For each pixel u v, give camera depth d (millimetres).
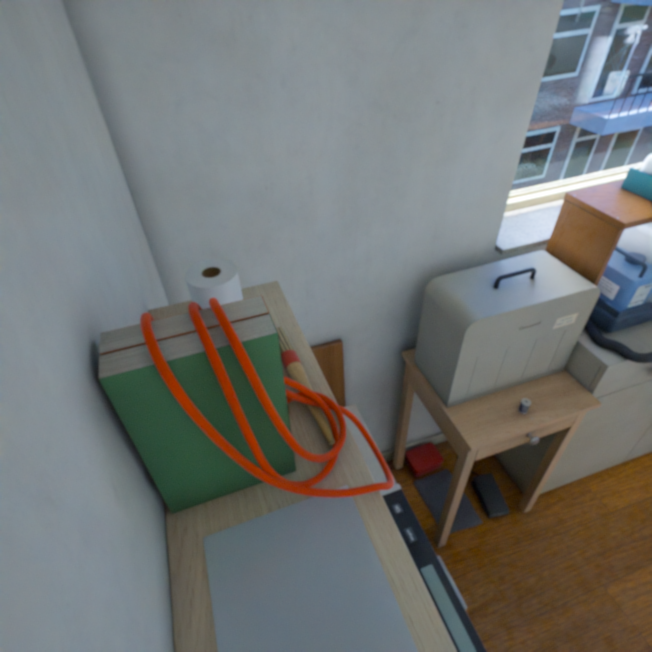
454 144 1131
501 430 1296
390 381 1676
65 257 348
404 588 402
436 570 891
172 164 929
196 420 345
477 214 1304
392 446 1989
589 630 1538
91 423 307
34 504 204
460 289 1242
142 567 342
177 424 380
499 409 1353
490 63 1033
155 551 391
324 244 1184
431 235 1293
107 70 798
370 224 1195
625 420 1624
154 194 954
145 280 788
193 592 405
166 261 1059
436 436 2042
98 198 552
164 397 355
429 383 1439
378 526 443
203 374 354
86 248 422
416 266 1350
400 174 1131
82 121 590
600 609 1582
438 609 842
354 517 451
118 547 300
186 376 349
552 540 1755
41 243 303
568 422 1411
